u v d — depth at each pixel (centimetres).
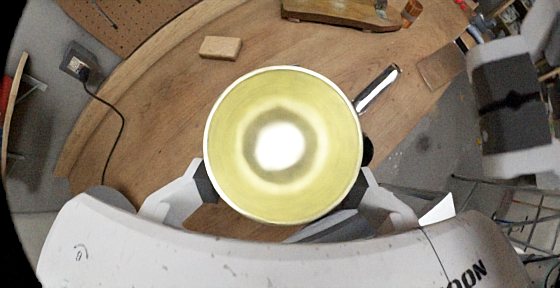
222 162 8.4
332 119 9.9
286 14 45.2
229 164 9.2
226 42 42.3
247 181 9.9
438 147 137.8
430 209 58.1
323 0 45.1
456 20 56.9
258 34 46.5
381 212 7.3
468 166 136.3
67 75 19.0
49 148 20.3
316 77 7.7
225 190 6.9
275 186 10.7
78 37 16.6
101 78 31.1
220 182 6.9
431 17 54.4
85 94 28.5
